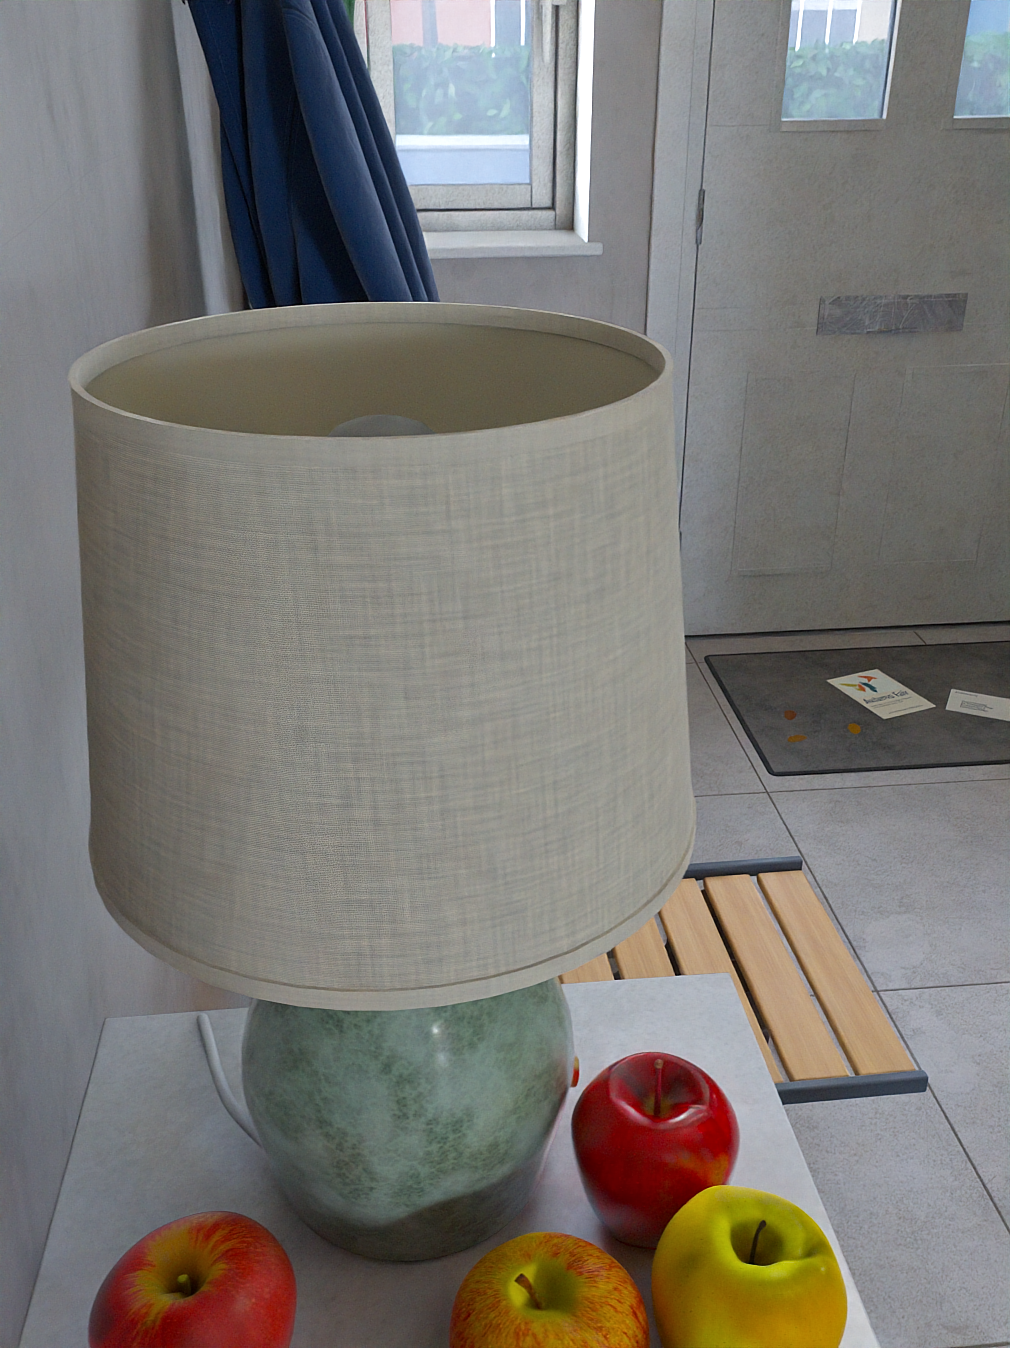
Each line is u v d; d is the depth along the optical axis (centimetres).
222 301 146.8
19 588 59.0
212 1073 65.8
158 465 38.1
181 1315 48.2
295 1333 54.3
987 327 294.9
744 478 304.7
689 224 277.4
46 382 65.8
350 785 40.0
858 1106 181.9
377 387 56.7
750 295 285.7
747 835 243.3
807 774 263.2
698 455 301.2
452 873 41.4
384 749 39.5
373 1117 52.3
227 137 126.1
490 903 42.2
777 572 316.8
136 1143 63.6
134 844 44.6
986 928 218.1
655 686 44.8
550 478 38.3
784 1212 51.0
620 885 45.3
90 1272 57.0
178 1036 70.3
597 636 41.3
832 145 273.4
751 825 246.4
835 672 304.9
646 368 48.7
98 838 47.8
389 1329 54.5
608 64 261.6
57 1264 57.4
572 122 284.3
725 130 269.7
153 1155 62.9
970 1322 151.9
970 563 321.5
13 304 60.6
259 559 37.7
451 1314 51.0
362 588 37.7
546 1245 51.8
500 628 39.1
